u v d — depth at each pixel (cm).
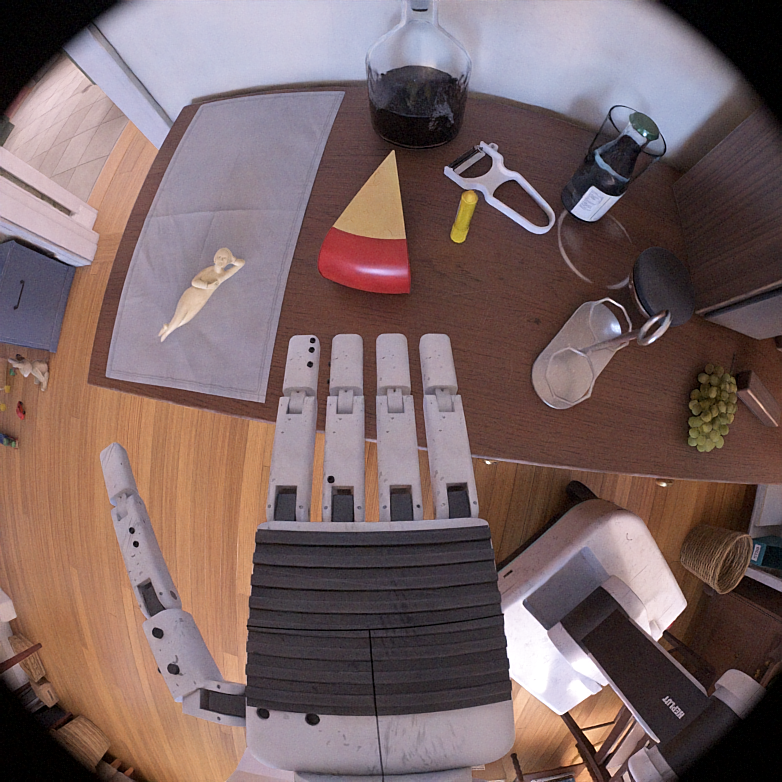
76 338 119.1
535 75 30.6
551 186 35.4
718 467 33.3
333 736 6.7
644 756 22.4
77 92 131.6
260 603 8.9
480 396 34.9
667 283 28.4
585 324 34.3
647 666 38.3
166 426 115.7
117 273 37.0
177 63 29.5
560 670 71.1
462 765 6.2
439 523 11.3
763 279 21.1
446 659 8.2
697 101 21.6
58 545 116.3
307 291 35.9
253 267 36.1
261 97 37.3
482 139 35.9
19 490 118.5
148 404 116.3
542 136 35.7
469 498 12.6
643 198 35.0
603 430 34.3
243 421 114.7
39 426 118.7
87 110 128.2
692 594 105.3
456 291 35.3
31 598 116.5
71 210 103.6
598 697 104.9
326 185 36.3
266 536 10.4
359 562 10.0
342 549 10.4
